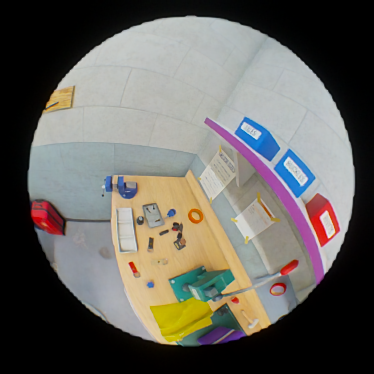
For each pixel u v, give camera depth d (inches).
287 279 8.06
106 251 31.93
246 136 10.37
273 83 11.40
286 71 7.17
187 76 15.50
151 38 5.61
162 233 20.50
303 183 5.74
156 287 12.03
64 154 13.18
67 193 20.02
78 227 29.60
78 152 15.93
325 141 6.06
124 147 22.51
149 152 26.94
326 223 3.20
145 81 13.52
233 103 21.41
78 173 19.26
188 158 34.33
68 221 26.88
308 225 3.92
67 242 20.12
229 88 20.01
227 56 12.23
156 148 26.97
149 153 27.16
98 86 9.20
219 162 26.19
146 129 21.90
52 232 13.42
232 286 16.07
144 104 17.32
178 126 24.69
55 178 13.98
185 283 13.98
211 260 20.36
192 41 8.29
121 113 16.38
